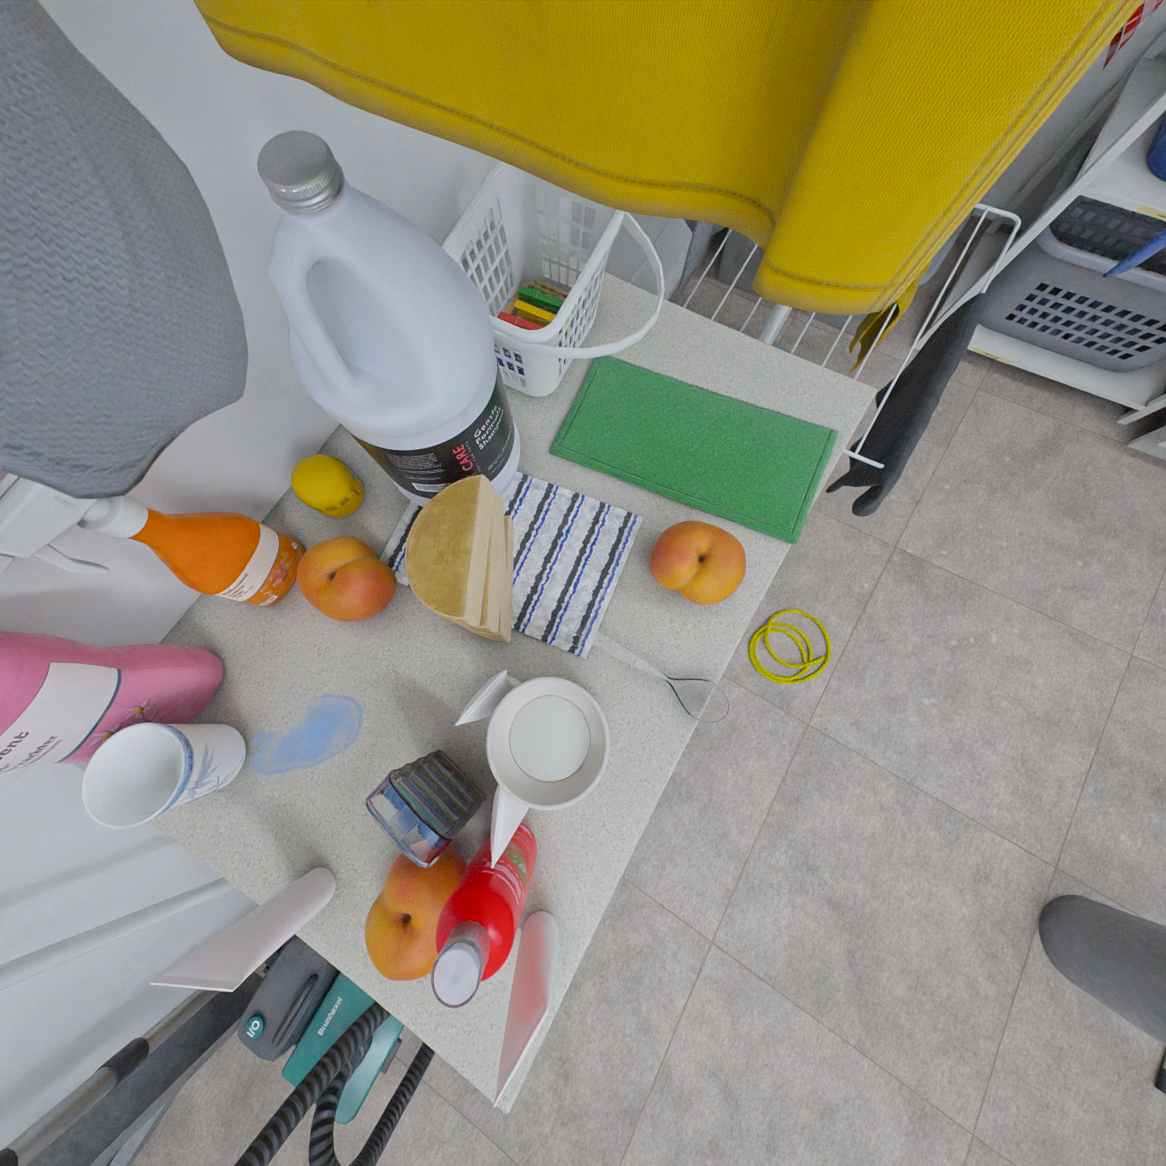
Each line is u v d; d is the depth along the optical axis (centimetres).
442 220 53.2
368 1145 91.1
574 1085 110.7
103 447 8.0
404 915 36.2
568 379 54.3
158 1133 112.7
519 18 14.8
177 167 8.8
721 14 13.2
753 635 131.8
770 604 134.6
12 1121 72.0
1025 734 124.0
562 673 46.1
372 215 26.1
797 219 14.5
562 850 42.4
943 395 147.8
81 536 37.9
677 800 123.3
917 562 135.7
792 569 136.8
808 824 120.8
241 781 45.1
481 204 46.1
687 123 15.5
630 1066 111.0
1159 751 122.1
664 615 47.1
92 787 37.8
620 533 49.0
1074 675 127.0
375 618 48.4
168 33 28.9
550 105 16.4
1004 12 10.0
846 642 131.2
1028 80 11.0
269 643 48.2
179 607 48.7
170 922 80.8
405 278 27.4
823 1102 108.3
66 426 7.4
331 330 31.5
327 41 18.4
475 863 33.4
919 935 114.7
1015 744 123.5
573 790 30.7
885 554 136.7
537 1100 110.4
